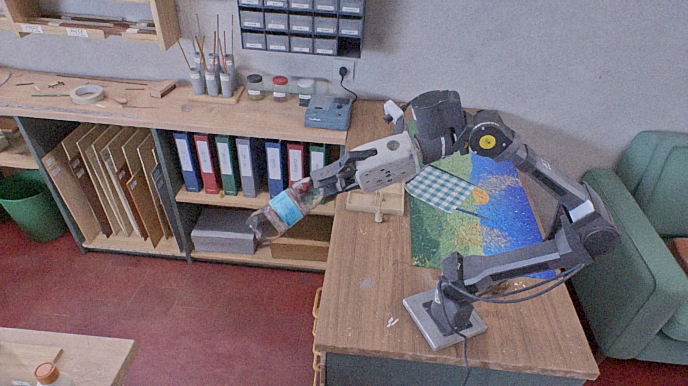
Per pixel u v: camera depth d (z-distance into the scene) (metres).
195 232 2.083
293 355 1.812
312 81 1.755
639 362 1.871
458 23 1.636
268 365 1.773
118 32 1.769
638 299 1.518
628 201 1.754
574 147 1.929
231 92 1.758
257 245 2.192
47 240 2.231
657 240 1.583
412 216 1.278
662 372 1.841
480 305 1.044
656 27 1.591
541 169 0.700
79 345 0.914
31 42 1.829
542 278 1.120
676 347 1.646
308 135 1.608
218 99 1.753
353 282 1.079
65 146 1.866
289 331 1.899
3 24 1.624
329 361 1.007
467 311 0.920
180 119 1.647
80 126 1.950
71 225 2.054
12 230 2.287
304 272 2.162
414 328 0.985
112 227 2.157
